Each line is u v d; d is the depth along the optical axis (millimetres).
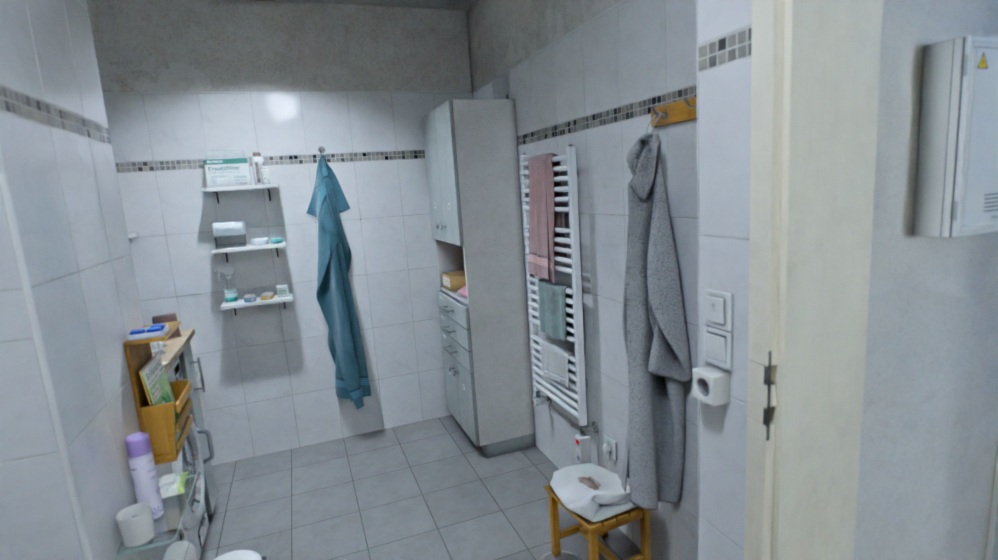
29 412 1047
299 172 3051
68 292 1194
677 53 1612
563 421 2699
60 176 1230
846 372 1074
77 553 1110
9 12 1079
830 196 990
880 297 1242
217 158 2821
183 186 2853
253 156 2897
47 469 1071
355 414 3360
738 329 1088
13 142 1032
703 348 1180
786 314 990
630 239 1692
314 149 3063
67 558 1105
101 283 1400
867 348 1250
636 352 1737
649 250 1651
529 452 3020
